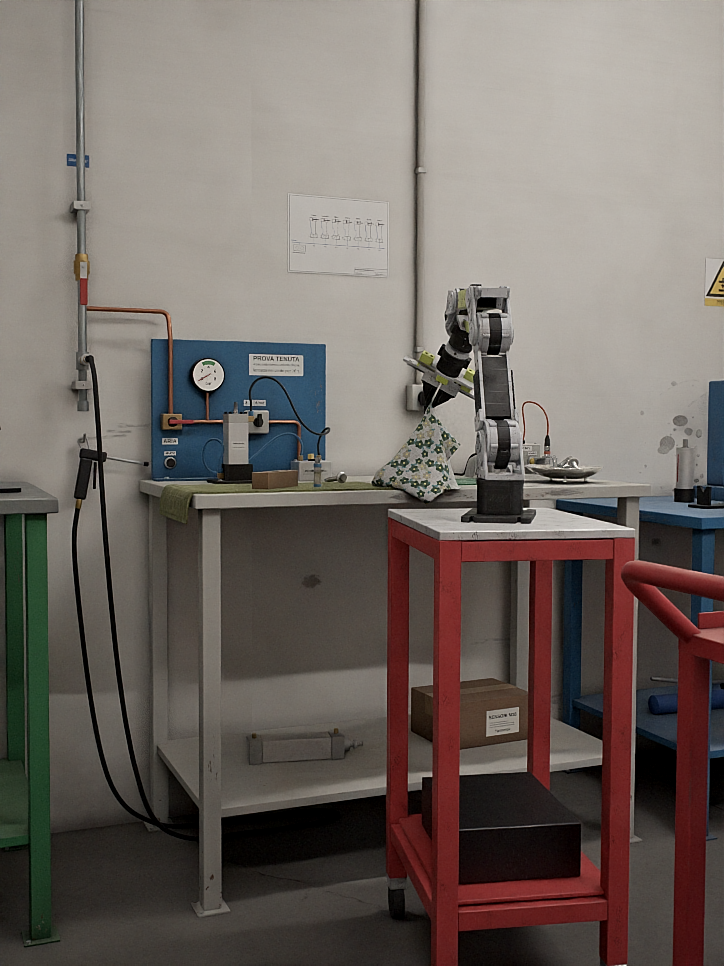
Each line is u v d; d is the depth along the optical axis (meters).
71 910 2.362
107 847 2.710
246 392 2.876
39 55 2.694
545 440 3.031
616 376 3.386
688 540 3.523
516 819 2.029
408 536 2.114
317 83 2.970
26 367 2.719
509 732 2.855
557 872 2.011
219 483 2.634
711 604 2.754
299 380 2.930
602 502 3.186
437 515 2.164
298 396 2.931
